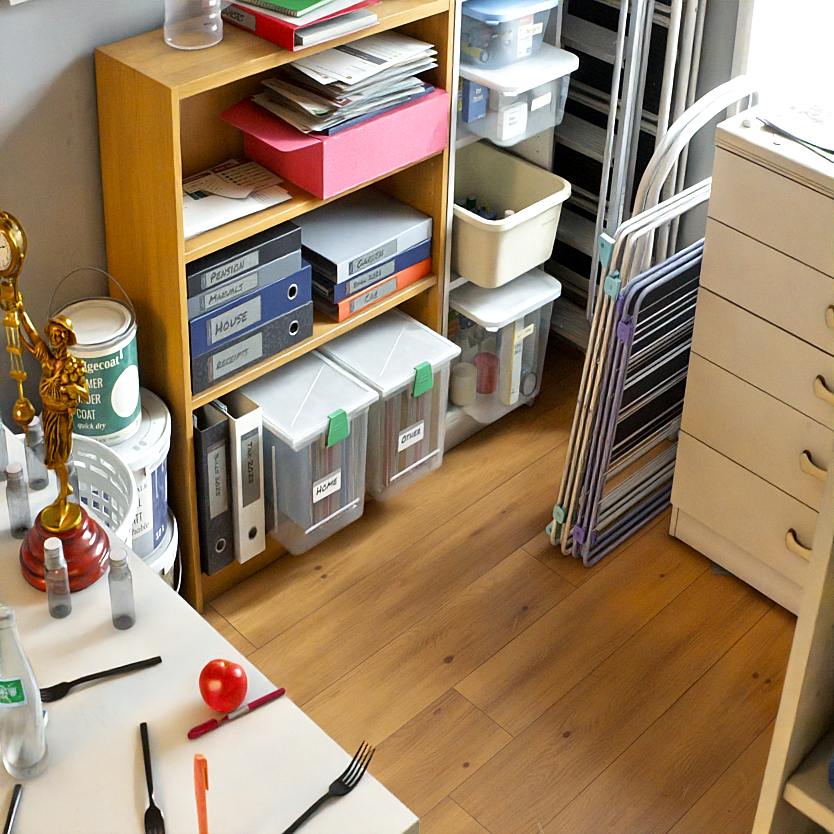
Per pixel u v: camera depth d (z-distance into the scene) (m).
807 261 2.802
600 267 3.725
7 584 1.937
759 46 3.312
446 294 3.350
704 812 2.671
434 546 3.303
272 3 2.738
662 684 2.957
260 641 3.016
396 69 2.964
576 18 3.432
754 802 2.693
